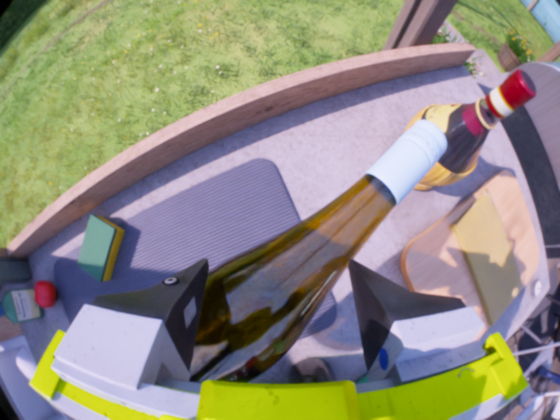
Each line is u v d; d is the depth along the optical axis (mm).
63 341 54
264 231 358
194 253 355
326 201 368
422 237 341
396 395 58
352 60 326
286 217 361
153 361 62
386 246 359
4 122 1806
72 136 1692
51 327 335
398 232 362
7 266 277
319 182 372
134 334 65
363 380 316
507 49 1570
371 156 378
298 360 337
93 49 1853
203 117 313
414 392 58
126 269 351
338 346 339
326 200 369
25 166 1647
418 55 332
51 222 312
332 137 382
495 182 352
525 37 2001
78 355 51
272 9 1844
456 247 338
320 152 379
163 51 1779
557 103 246
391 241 360
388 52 330
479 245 328
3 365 339
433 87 398
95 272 318
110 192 354
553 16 1539
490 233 331
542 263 348
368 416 53
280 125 385
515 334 1143
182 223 360
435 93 396
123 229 355
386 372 74
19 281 313
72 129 1694
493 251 327
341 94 393
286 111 384
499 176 354
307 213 366
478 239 330
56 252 358
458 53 347
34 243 328
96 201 352
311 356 338
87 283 346
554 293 1162
